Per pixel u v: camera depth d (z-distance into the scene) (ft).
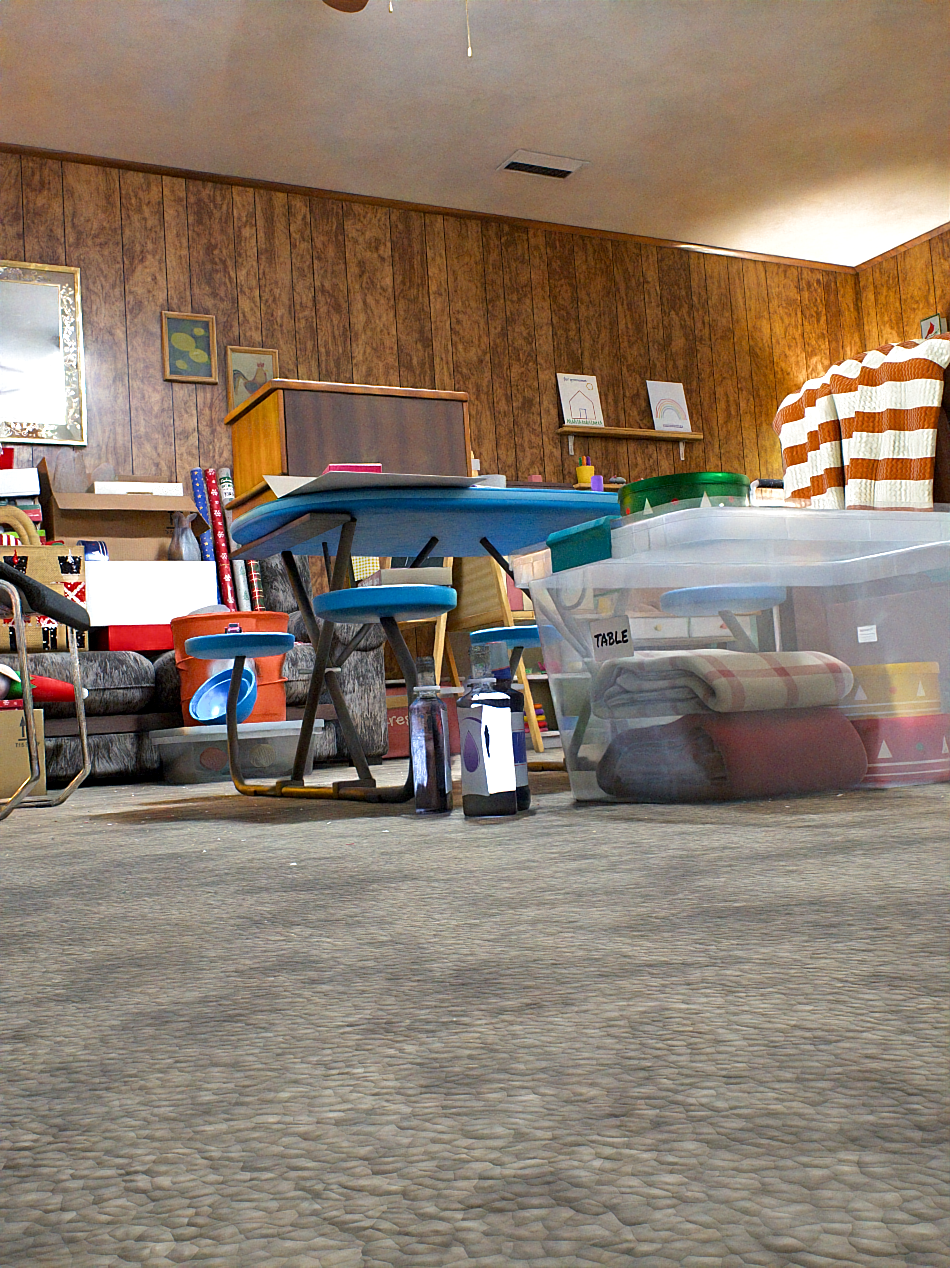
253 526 7.266
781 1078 1.182
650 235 20.538
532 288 19.558
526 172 17.870
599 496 7.428
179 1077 1.329
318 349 17.805
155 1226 0.927
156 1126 1.166
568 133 16.786
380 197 18.398
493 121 16.315
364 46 14.335
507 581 17.584
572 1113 1.119
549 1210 0.902
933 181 19.134
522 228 19.586
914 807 4.085
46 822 6.685
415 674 6.115
